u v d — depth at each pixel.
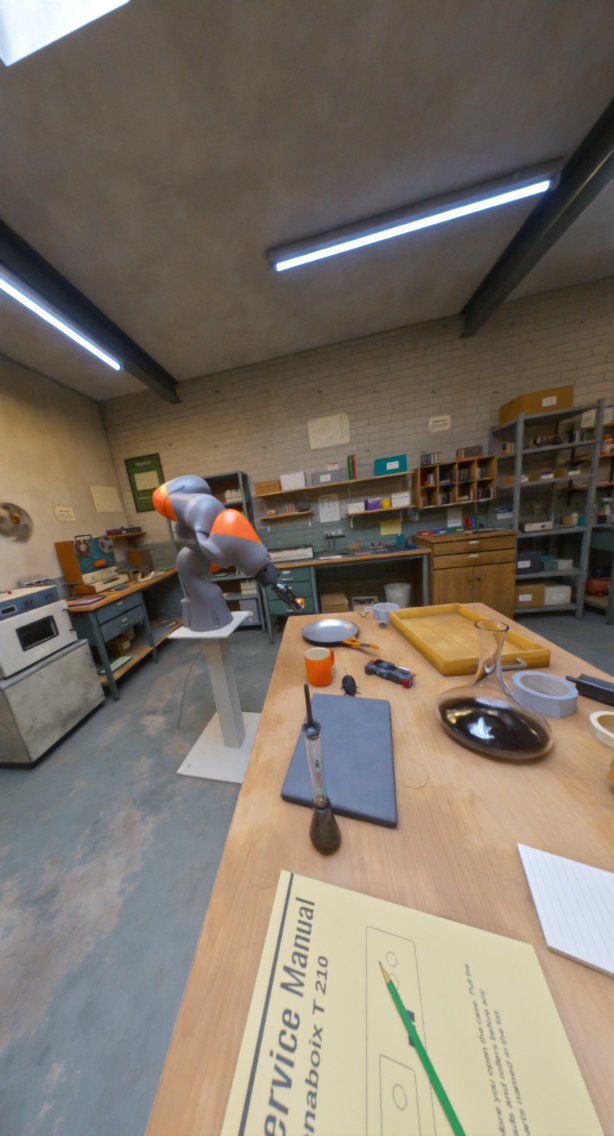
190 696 2.211
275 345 2.602
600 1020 0.267
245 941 0.348
